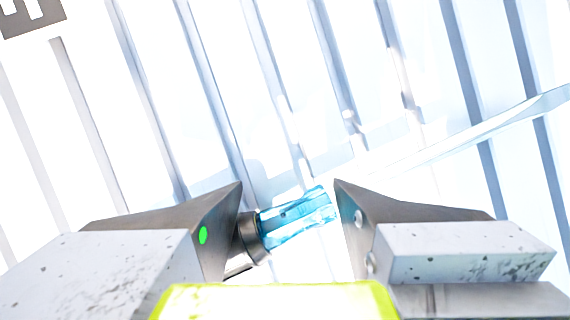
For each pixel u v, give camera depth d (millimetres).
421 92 132
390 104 132
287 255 137
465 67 136
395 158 135
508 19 138
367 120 133
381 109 132
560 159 137
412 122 143
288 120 143
